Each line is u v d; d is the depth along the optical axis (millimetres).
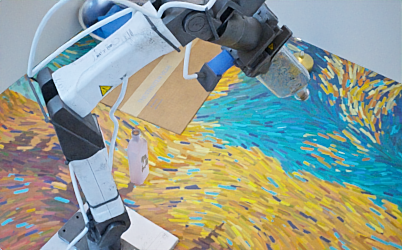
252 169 1412
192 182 1386
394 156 1442
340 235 1301
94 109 1527
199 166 1416
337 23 1600
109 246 1196
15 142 1455
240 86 1586
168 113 1516
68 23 1661
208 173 1403
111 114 1025
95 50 893
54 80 901
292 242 1288
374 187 1383
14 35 1505
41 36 1591
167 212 1333
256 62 1012
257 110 1532
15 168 1405
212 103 1545
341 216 1332
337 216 1332
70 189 1369
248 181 1390
